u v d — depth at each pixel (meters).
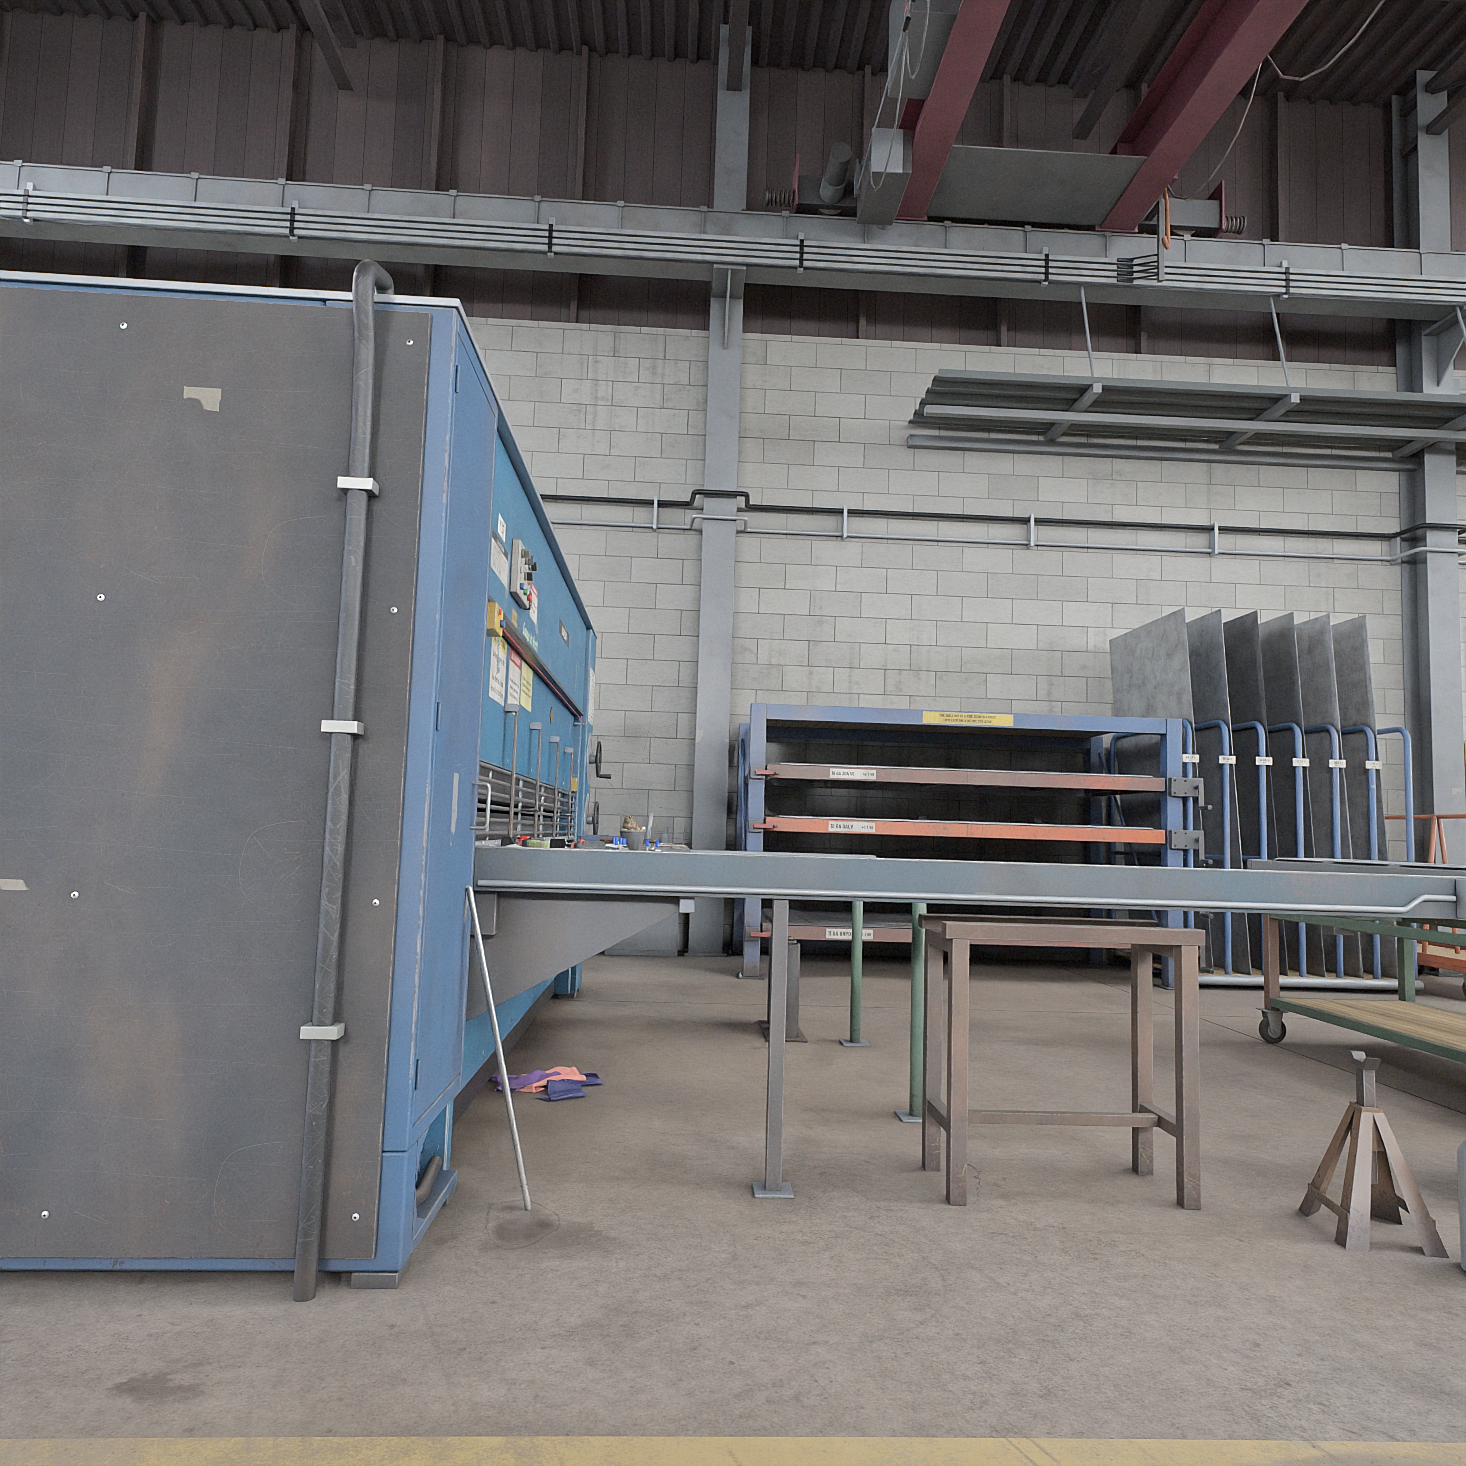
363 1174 2.042
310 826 2.095
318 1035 2.014
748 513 8.222
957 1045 2.631
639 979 6.315
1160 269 7.600
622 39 8.436
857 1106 3.515
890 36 6.633
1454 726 8.061
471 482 2.434
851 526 8.257
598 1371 1.754
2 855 2.059
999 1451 1.563
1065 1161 2.987
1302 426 7.840
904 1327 1.945
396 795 2.109
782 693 8.111
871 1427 1.615
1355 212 8.873
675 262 7.626
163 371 2.159
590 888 2.648
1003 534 8.318
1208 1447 1.594
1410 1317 2.067
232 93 8.440
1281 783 7.214
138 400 2.151
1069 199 7.492
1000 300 8.538
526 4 8.115
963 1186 2.601
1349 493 8.503
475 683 2.562
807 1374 1.766
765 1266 2.197
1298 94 8.832
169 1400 1.634
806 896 2.690
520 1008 4.080
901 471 8.319
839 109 8.707
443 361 2.205
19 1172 2.010
